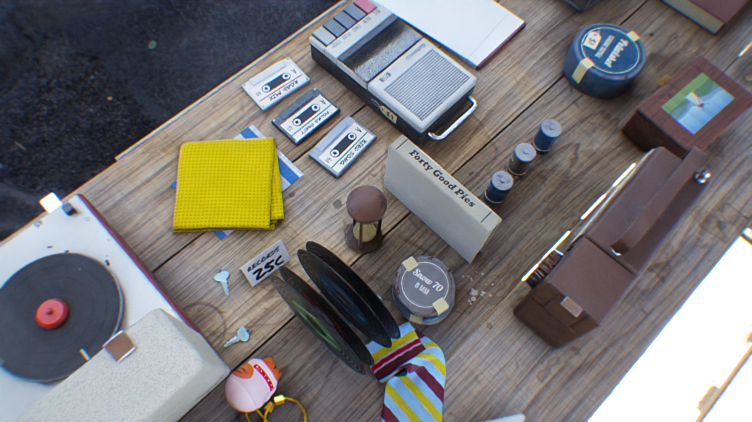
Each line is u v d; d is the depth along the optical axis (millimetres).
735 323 1630
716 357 1588
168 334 447
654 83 1021
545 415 783
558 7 1086
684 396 1542
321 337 775
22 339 692
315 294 673
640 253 707
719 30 1074
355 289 725
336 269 726
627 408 1524
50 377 675
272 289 841
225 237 872
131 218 879
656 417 1517
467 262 869
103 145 1793
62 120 1825
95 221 771
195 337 563
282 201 888
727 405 1537
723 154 965
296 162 930
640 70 960
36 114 1830
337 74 977
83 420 420
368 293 688
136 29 1984
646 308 850
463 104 973
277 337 813
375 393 786
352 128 949
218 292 837
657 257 884
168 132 944
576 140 966
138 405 428
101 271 730
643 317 844
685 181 709
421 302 790
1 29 1964
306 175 921
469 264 868
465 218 777
